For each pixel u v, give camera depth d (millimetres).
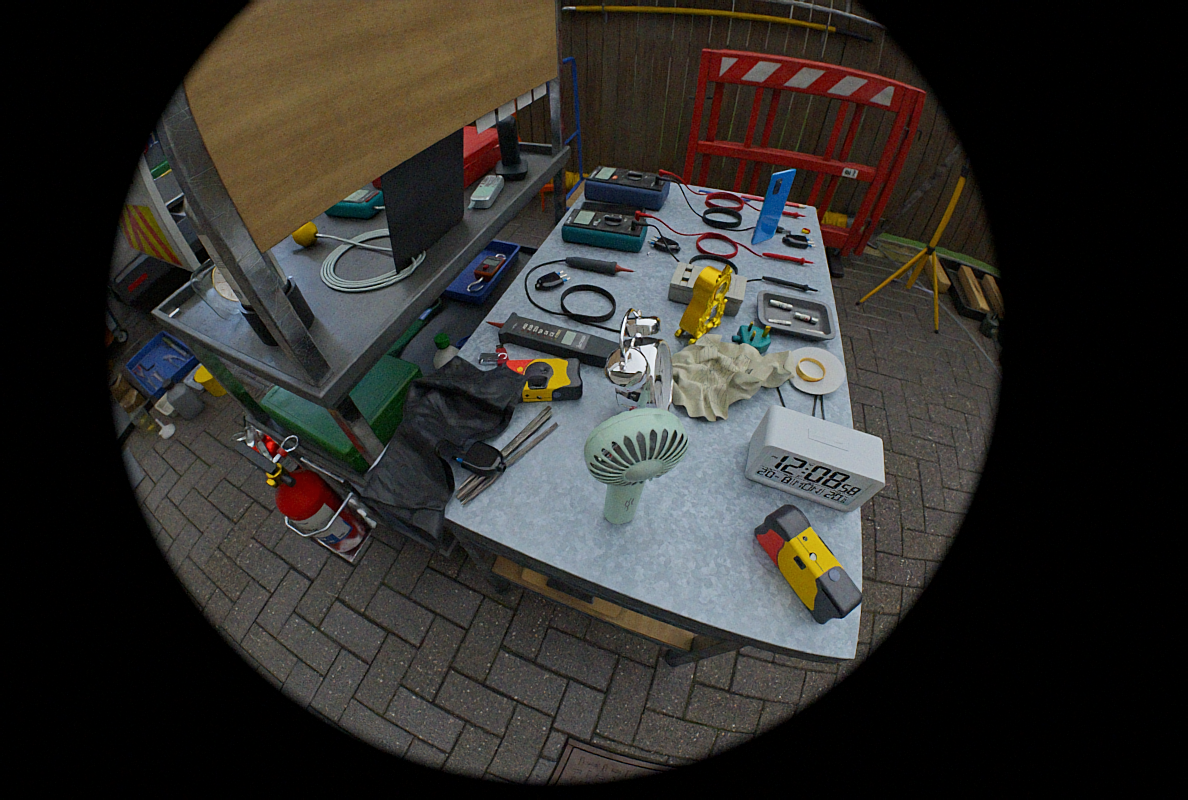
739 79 1713
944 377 1505
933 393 1451
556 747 788
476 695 880
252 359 528
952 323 1739
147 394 1616
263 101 333
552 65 875
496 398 527
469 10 563
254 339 595
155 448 1401
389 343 580
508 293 745
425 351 1047
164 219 1161
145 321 2029
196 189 297
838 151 2089
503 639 979
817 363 570
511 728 823
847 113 1940
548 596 831
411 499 457
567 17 2174
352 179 462
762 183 2398
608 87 2372
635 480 330
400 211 628
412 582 1085
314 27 352
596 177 973
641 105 2373
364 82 435
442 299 1203
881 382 1514
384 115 479
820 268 767
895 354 1618
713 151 1985
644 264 795
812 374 558
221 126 303
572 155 2776
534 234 2445
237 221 341
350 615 1014
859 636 890
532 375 556
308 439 807
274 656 910
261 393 1611
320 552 1141
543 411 541
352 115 434
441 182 706
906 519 1109
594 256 823
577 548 420
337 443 750
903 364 1577
